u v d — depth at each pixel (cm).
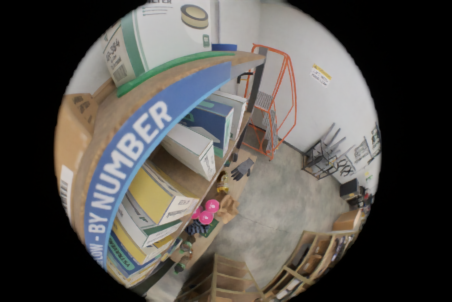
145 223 12.3
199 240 51.7
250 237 111.9
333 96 51.1
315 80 60.8
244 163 81.1
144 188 12.3
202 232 53.4
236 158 78.2
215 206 52.4
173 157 38.2
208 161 21.2
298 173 161.3
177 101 5.5
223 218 57.6
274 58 77.8
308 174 157.5
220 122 21.6
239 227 122.9
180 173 34.9
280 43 51.0
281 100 129.0
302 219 111.2
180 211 17.4
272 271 58.1
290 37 32.6
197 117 24.3
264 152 187.9
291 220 116.1
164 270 42.0
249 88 144.4
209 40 11.9
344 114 47.7
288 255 73.5
